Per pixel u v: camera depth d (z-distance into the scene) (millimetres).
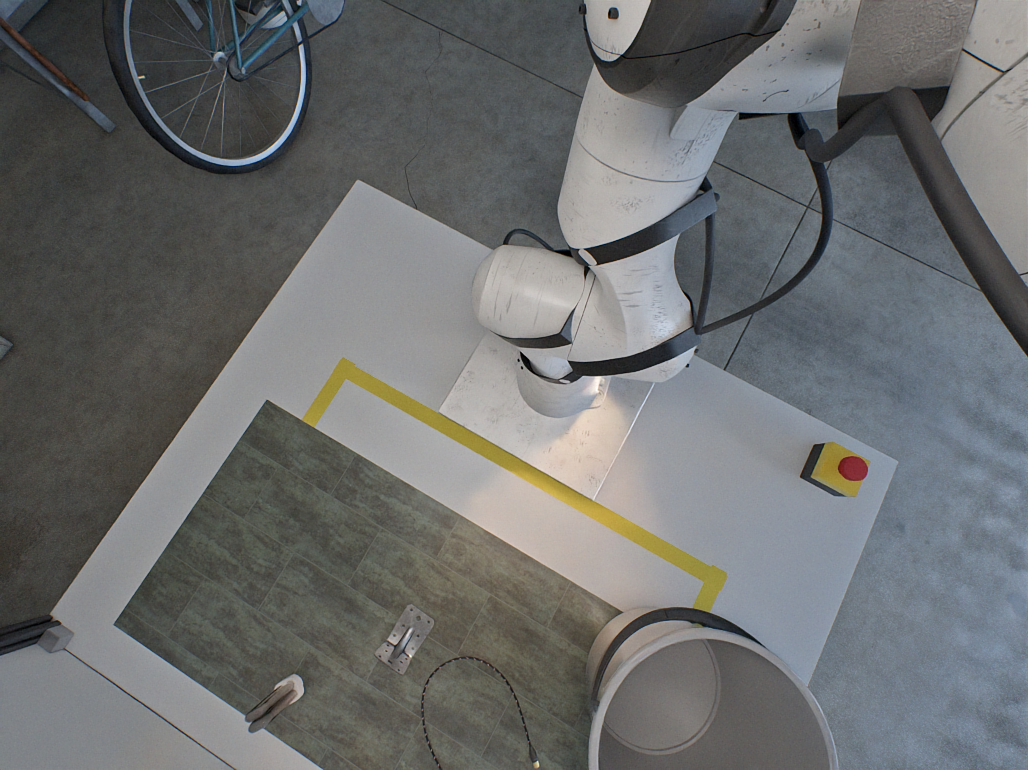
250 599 791
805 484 821
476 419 839
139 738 704
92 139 1796
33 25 1906
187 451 843
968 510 1491
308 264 914
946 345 1600
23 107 1828
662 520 811
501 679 763
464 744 745
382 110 1809
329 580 796
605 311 453
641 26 191
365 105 1814
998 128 129
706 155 332
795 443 835
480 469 832
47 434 1569
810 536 804
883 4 139
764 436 838
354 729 750
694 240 1687
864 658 1408
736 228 1695
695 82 205
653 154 321
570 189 381
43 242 1711
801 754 565
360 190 945
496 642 774
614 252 387
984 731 1366
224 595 793
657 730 741
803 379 1581
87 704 709
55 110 1824
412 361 873
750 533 805
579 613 782
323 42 1875
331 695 760
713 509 814
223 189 1747
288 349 880
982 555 1463
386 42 1872
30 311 1657
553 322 480
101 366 1614
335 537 810
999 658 1405
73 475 1541
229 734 752
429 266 911
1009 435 1537
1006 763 1350
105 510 1517
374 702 758
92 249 1703
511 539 807
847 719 1376
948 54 134
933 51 136
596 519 812
